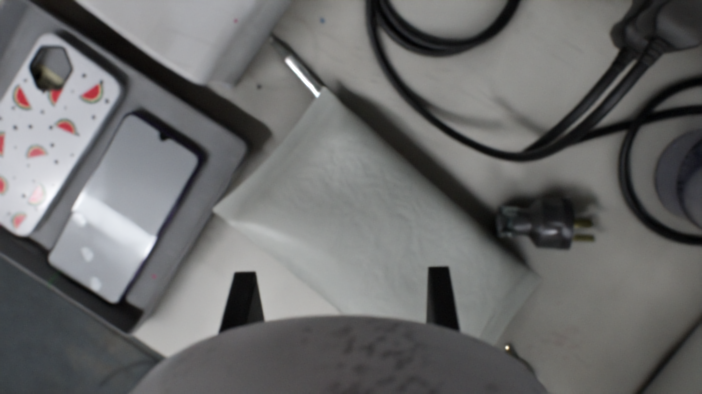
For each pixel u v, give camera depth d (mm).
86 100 480
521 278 478
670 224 473
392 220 425
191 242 479
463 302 432
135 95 489
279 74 481
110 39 487
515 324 494
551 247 454
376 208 423
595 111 313
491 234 485
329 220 411
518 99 469
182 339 519
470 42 453
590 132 462
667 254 477
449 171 481
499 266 452
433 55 464
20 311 1563
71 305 1549
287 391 76
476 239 449
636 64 298
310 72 478
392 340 84
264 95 484
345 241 410
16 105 485
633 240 477
